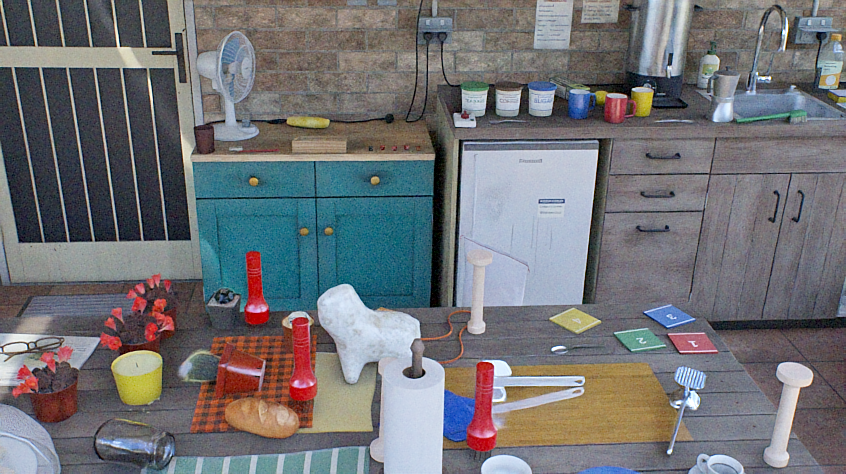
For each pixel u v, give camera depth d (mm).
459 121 3085
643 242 3367
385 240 3452
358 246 3453
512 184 3228
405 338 1877
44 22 3452
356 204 3371
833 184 3332
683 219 3340
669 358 2021
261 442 1708
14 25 3448
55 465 1600
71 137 3646
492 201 3250
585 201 3281
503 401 1841
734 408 1845
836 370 3382
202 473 1615
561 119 3212
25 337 2038
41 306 3691
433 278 3947
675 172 3257
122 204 3784
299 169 3294
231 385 1821
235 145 3340
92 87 3569
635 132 3147
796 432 3016
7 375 1894
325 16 3516
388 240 3453
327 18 3520
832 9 3683
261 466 1637
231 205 3330
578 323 2149
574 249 3360
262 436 1725
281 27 3524
